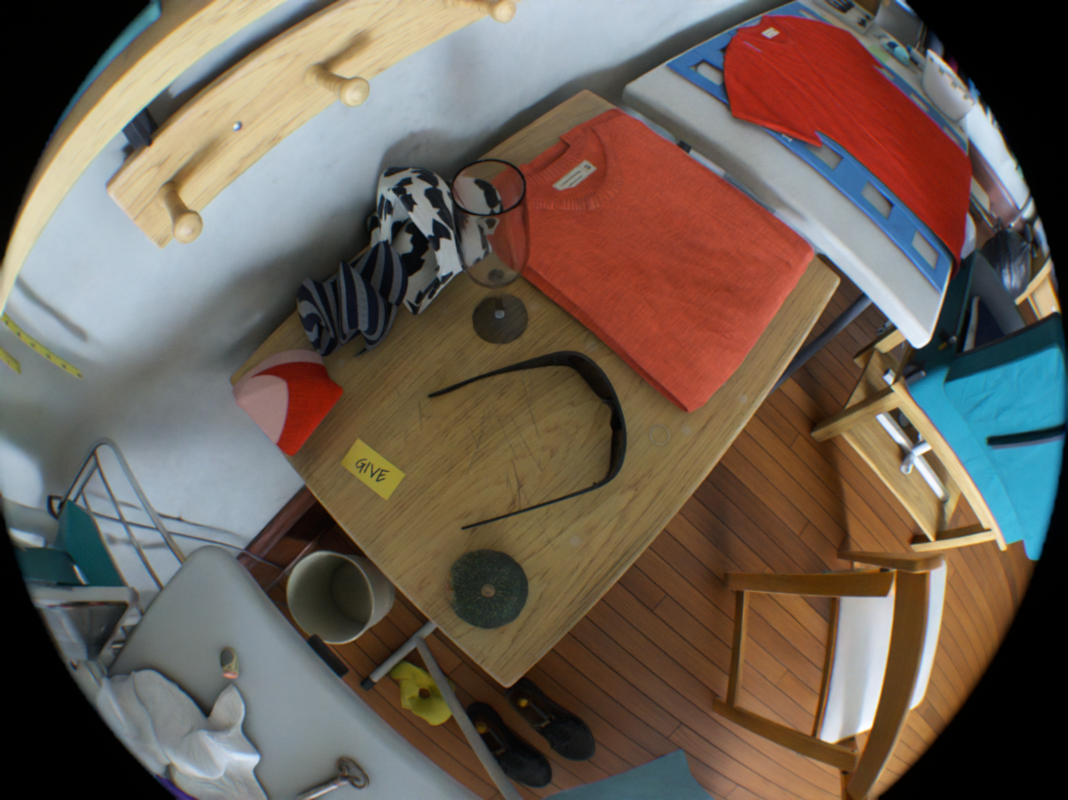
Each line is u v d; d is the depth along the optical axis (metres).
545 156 0.595
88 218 0.257
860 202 0.616
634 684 1.084
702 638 1.117
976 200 1.519
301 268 0.545
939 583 0.724
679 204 0.560
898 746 0.925
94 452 0.357
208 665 0.296
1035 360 0.368
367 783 0.268
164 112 0.260
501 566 0.417
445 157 0.603
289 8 0.276
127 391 0.416
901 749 0.914
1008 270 1.188
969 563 1.129
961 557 1.140
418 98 0.483
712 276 0.529
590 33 0.598
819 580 0.795
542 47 0.557
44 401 0.301
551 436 0.498
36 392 0.284
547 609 0.448
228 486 0.719
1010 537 0.678
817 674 1.067
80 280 0.285
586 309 0.512
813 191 0.628
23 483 0.294
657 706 1.063
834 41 0.775
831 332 0.862
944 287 0.591
